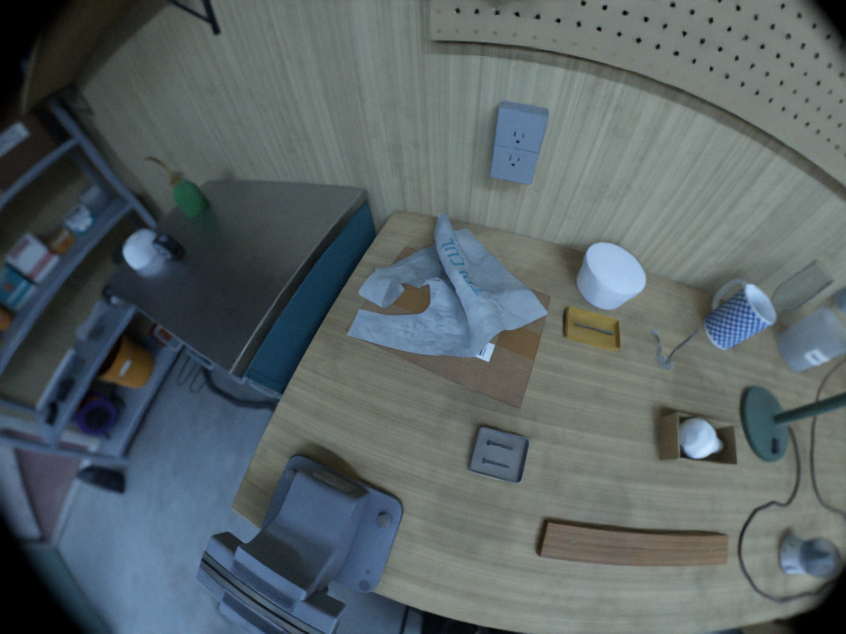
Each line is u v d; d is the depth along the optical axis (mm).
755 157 215
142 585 539
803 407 203
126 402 1000
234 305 373
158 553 661
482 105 335
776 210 245
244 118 442
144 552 642
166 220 547
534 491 274
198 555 709
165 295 390
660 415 312
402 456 303
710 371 342
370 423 326
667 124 253
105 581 473
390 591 210
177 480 894
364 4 238
